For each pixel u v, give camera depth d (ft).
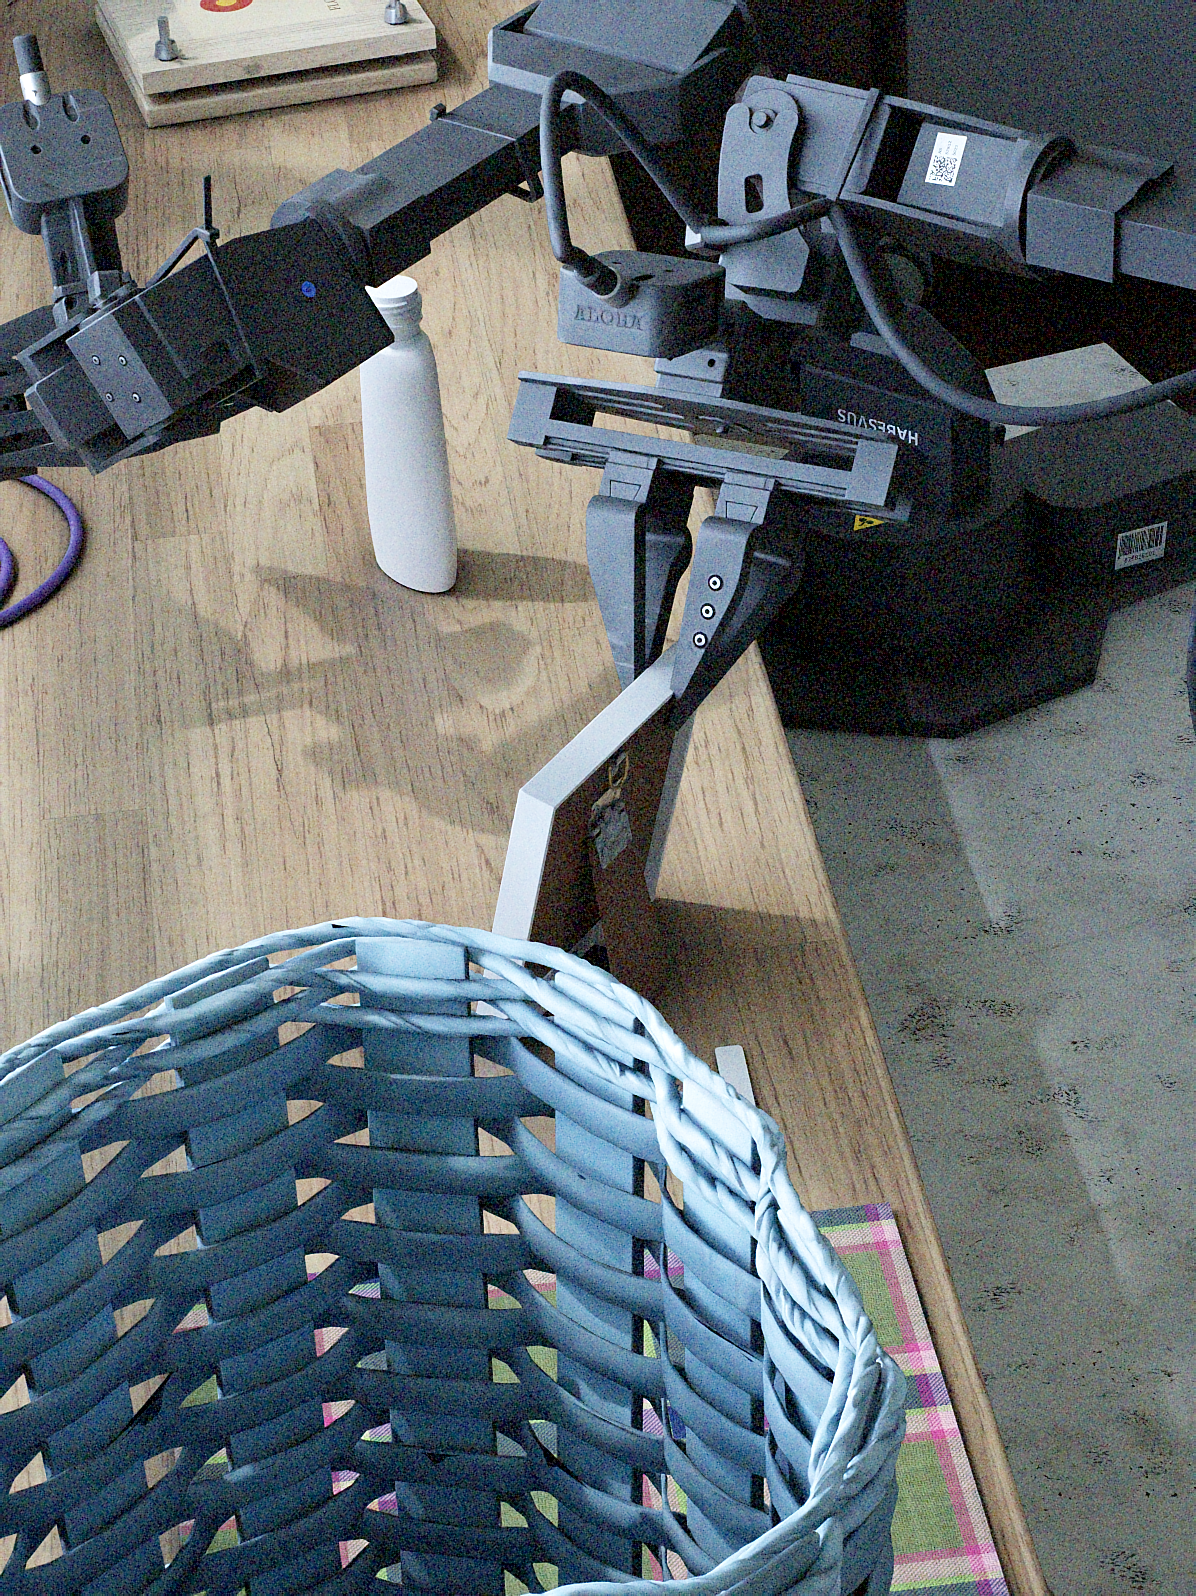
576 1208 3.385
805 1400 3.051
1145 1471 4.991
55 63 7.458
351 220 5.230
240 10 7.346
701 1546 3.427
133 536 5.954
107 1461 3.410
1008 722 6.439
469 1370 3.584
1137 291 12.336
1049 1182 5.470
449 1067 3.431
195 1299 3.494
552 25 5.664
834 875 6.106
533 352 6.383
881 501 4.681
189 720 5.518
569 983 3.327
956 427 6.348
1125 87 11.698
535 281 6.595
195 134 7.157
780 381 4.846
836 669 6.534
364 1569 3.688
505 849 5.215
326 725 5.489
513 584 5.780
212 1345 3.479
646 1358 3.403
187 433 5.411
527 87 5.518
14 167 5.244
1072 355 7.480
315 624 5.715
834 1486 2.790
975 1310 5.258
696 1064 3.192
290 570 5.846
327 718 5.504
